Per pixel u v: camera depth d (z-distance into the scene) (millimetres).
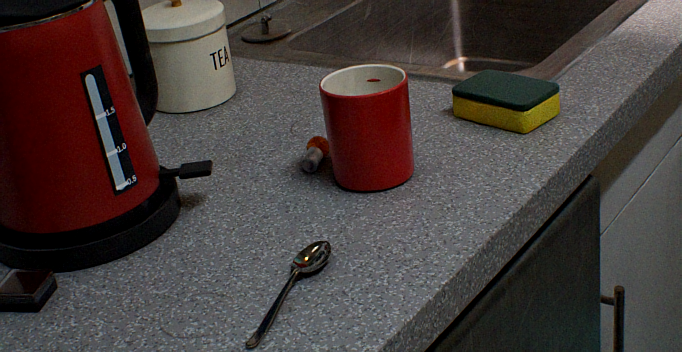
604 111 1041
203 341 760
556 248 967
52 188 859
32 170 854
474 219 875
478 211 887
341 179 949
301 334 754
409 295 783
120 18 975
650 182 1305
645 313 1384
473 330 847
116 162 877
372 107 902
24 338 791
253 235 897
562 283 996
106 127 866
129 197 892
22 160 852
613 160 1176
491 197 906
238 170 1020
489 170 954
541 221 927
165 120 1162
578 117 1035
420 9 1615
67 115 844
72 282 861
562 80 1127
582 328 1066
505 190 915
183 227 926
